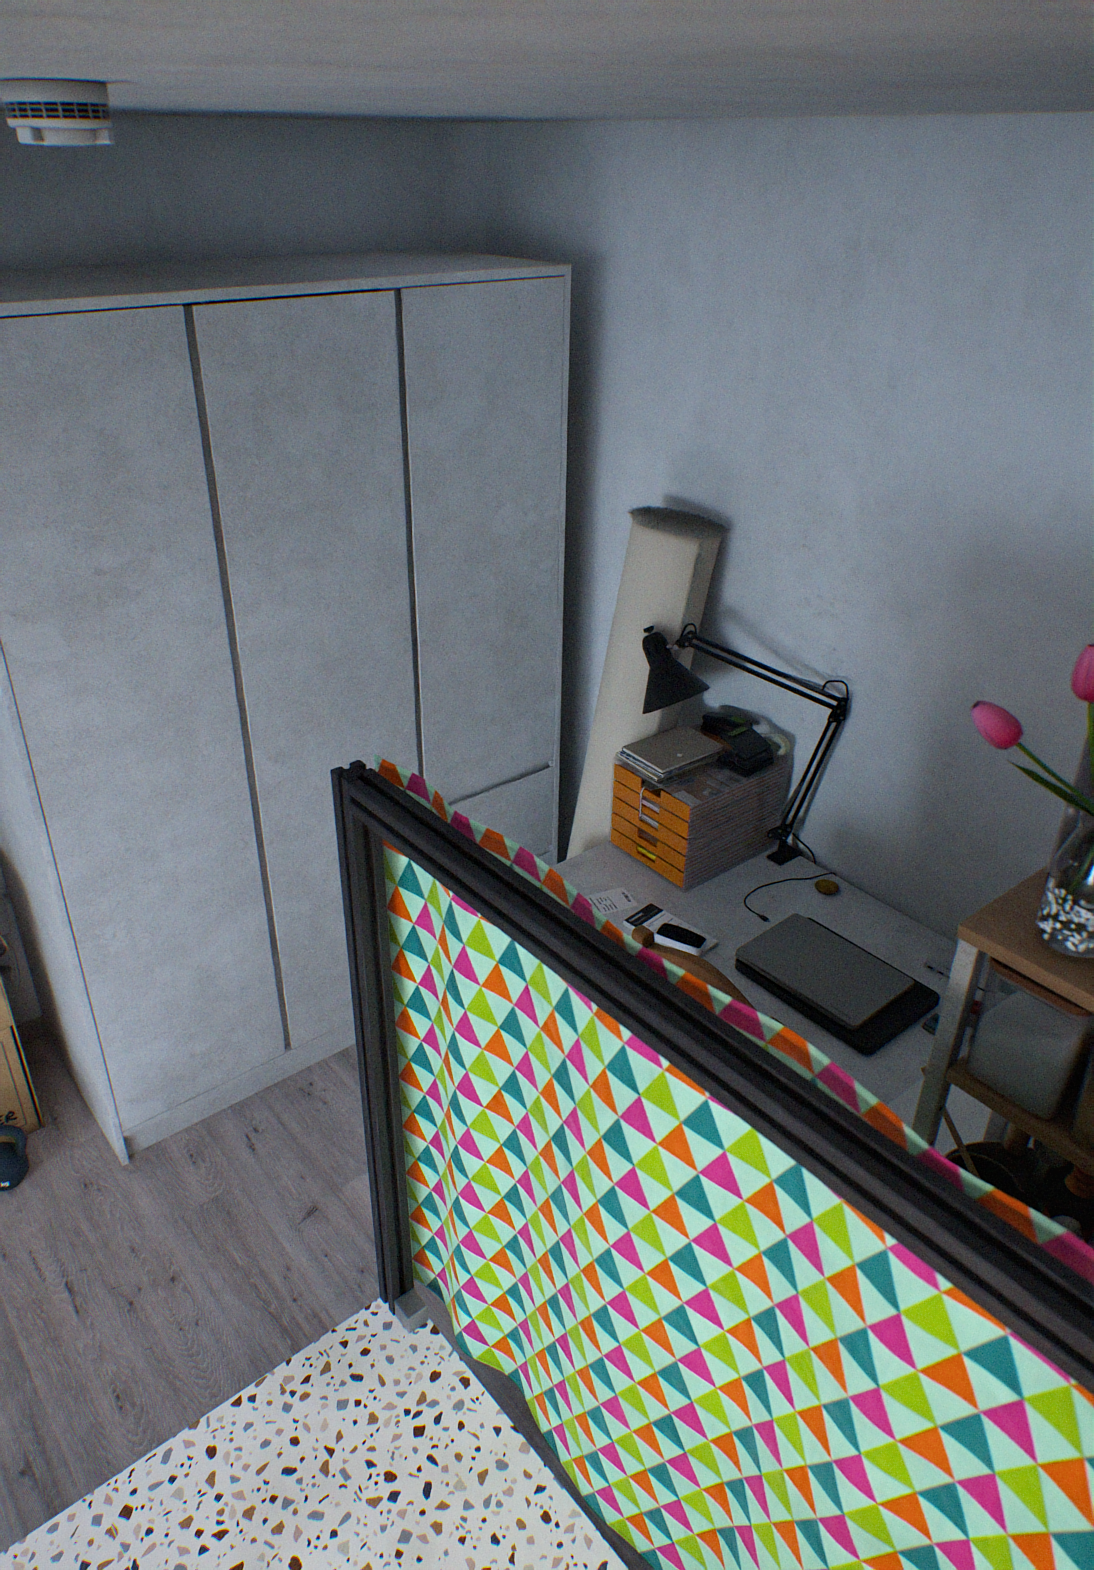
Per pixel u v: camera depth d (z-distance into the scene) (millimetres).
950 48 710
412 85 1190
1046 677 2158
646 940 2159
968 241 2021
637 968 944
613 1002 943
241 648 2472
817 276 2290
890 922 2568
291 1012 3007
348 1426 1535
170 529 2262
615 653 2768
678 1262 1103
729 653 2581
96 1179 2809
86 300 1996
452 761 3013
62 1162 2856
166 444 2189
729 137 2356
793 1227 955
